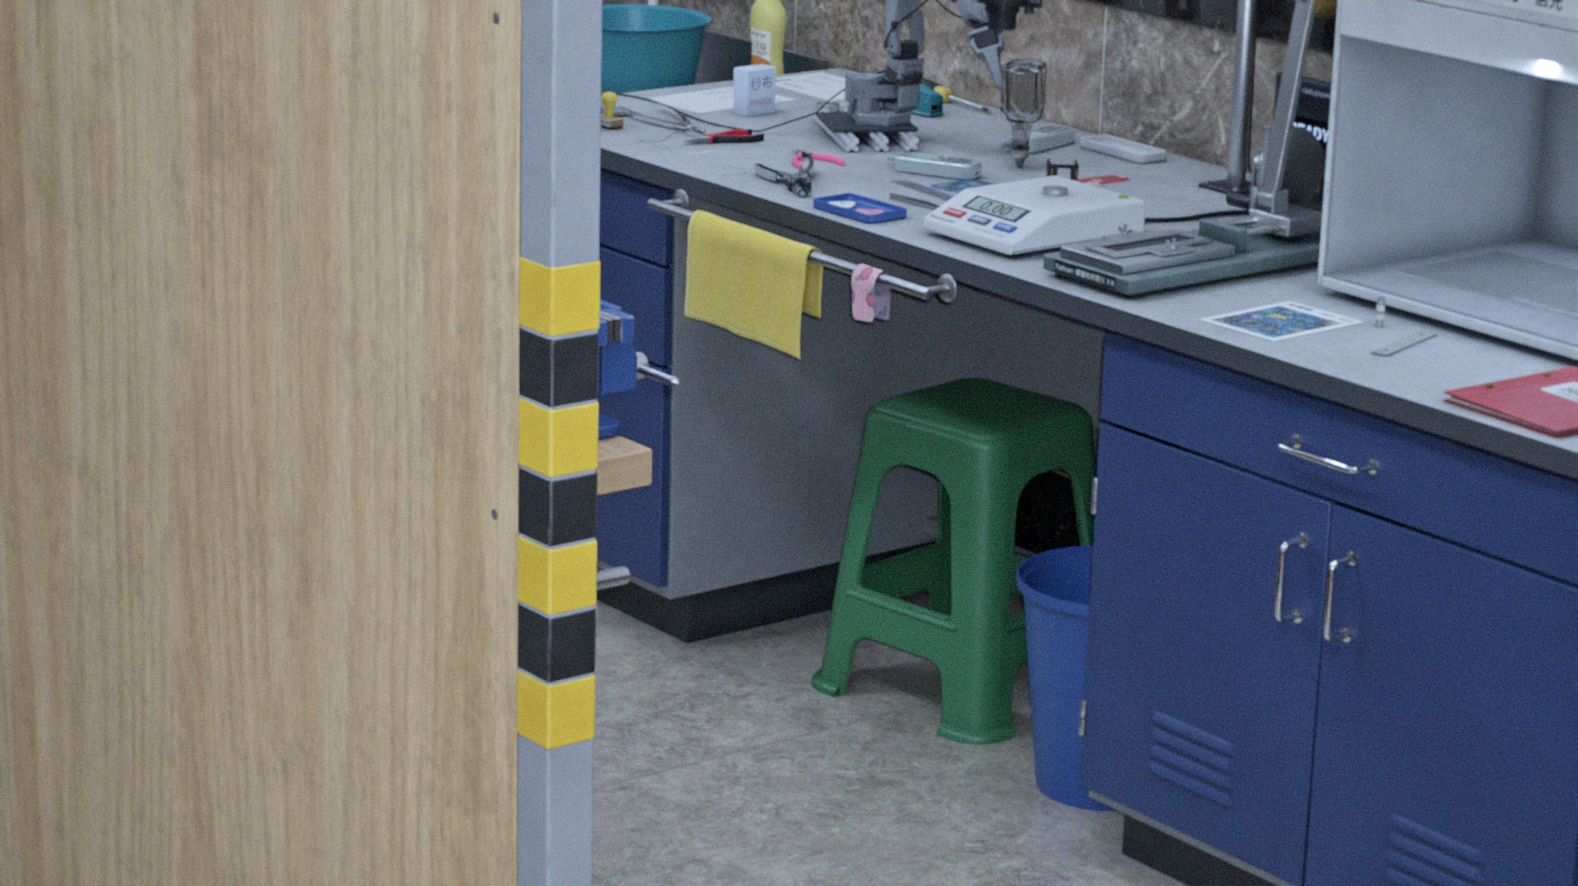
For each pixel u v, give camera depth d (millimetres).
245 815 2848
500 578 2475
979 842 4870
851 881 4730
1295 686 4418
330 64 2553
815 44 6173
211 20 2687
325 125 2573
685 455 5492
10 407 3089
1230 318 4488
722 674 5485
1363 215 4630
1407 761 4282
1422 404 4130
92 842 3094
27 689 3154
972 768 5134
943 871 4770
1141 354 4550
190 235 2768
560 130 2337
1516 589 4098
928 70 5937
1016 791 5053
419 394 2525
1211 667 4536
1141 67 5520
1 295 3068
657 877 4726
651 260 5404
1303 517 4360
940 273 4804
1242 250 4717
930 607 5615
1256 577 4443
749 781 5063
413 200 2490
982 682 5224
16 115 2988
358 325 2580
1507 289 4549
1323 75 5211
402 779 2632
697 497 5528
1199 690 4561
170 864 2974
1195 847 4720
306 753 2748
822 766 5126
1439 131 4682
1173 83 5468
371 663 2643
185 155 2754
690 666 5515
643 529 5536
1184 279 4616
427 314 2499
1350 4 4502
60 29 2895
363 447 2602
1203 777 4572
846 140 5419
